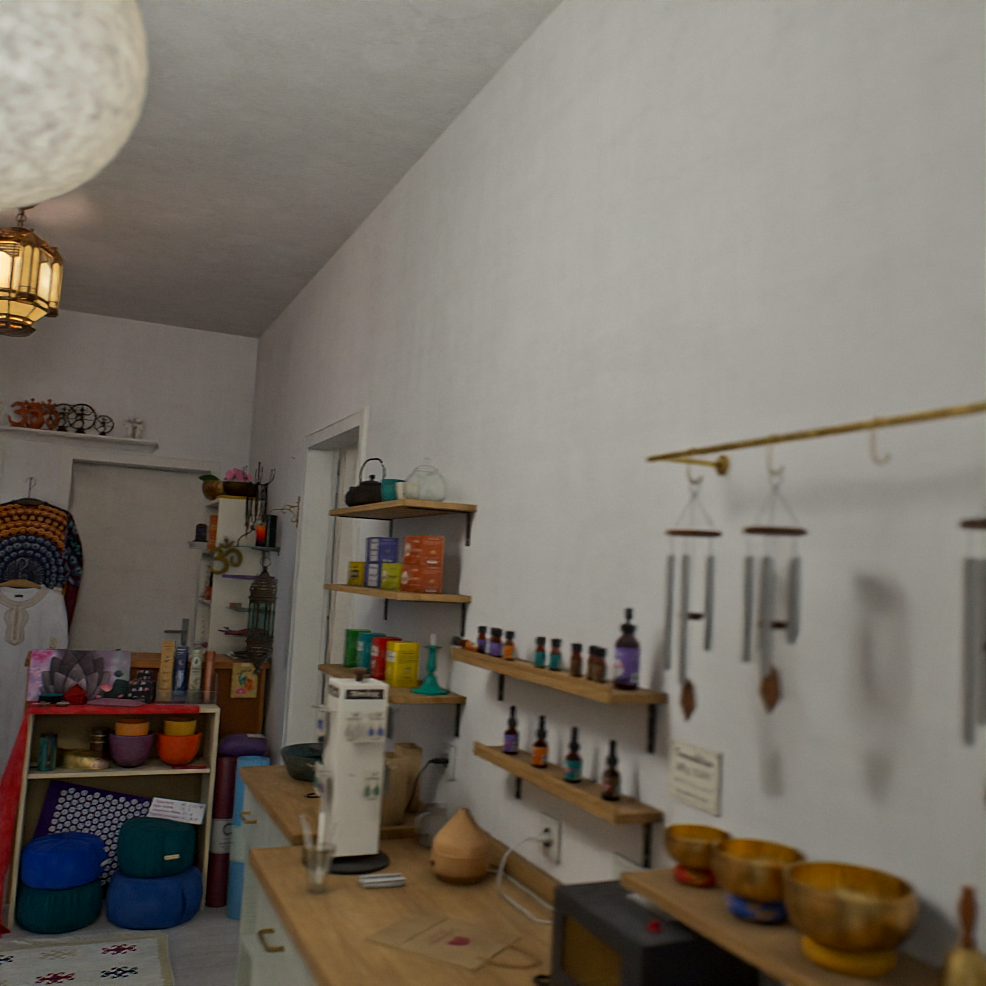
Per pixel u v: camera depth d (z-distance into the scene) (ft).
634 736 5.698
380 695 6.982
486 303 8.425
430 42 8.226
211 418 19.042
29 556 17.346
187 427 18.842
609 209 6.537
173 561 19.224
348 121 9.771
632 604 5.843
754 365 4.975
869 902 3.453
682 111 5.810
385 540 9.268
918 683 3.856
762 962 3.677
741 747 4.809
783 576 4.636
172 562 19.215
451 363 9.100
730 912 4.136
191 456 18.839
